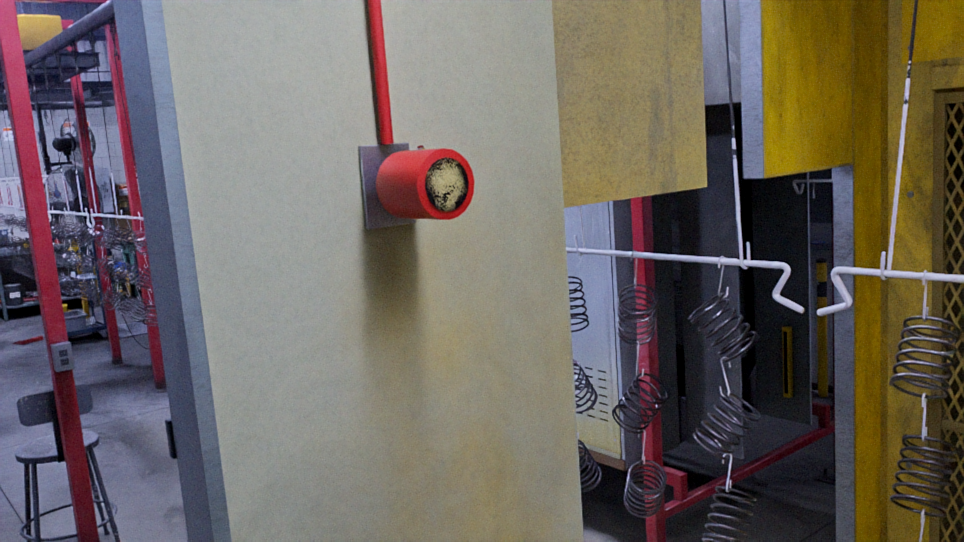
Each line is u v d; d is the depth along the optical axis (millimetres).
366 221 1009
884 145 1798
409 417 1076
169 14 851
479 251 1127
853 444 1819
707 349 3513
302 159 955
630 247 3346
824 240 5441
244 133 910
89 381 7411
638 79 1297
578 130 1224
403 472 1077
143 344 8797
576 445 1274
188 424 882
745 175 1557
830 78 1640
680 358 4315
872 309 1819
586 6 1215
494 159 1130
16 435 6014
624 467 3432
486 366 1150
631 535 3826
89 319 9654
